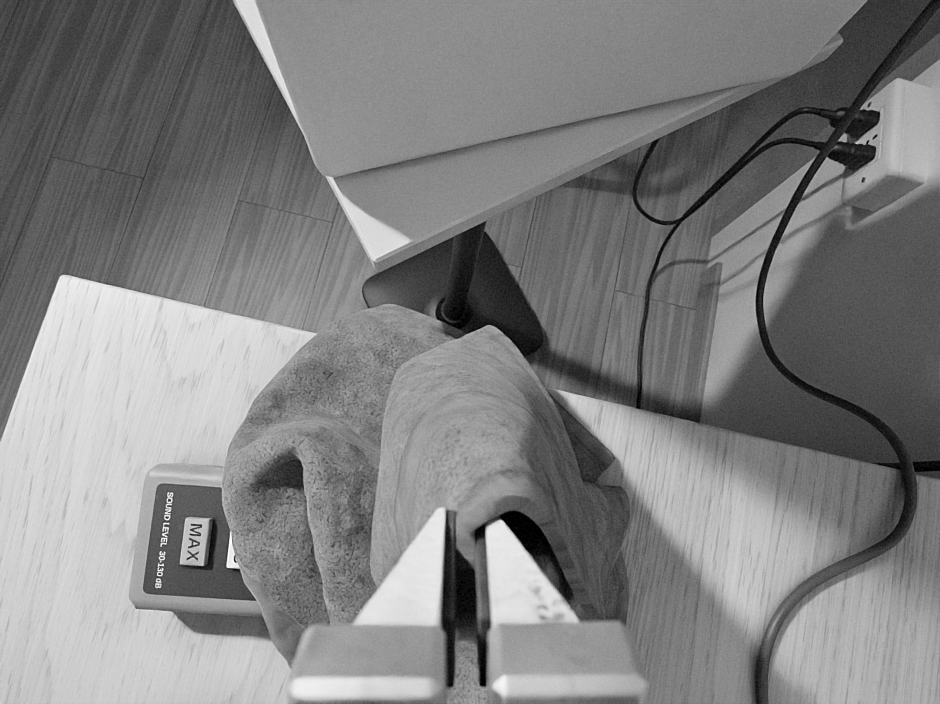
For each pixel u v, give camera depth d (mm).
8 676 286
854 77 1280
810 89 1263
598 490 285
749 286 979
